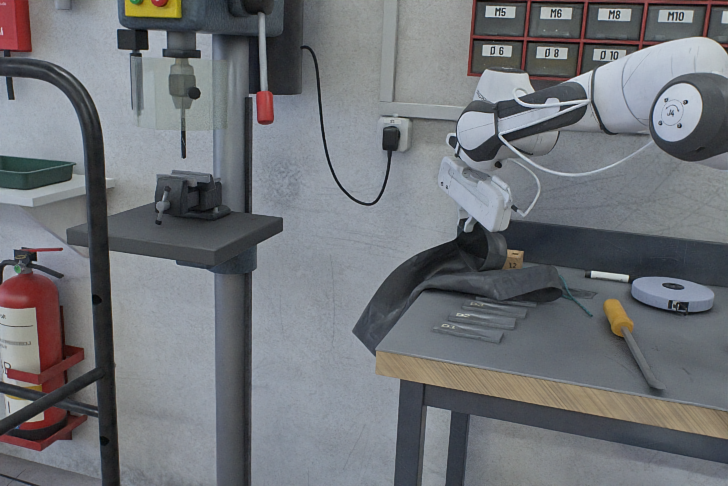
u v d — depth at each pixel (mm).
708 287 1493
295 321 1876
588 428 1086
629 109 995
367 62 1659
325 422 1917
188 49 1281
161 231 1296
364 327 1568
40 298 1968
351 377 1861
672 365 1101
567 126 1058
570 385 1033
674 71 926
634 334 1220
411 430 1178
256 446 2008
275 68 1559
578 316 1293
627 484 1688
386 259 1755
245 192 1519
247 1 1260
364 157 1713
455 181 1411
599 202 1564
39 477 2222
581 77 1041
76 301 2097
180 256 1222
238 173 1498
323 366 1880
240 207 1519
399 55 1631
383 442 1874
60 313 2122
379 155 1700
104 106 1915
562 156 1567
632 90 977
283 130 1765
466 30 1572
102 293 1120
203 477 2094
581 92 1027
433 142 1651
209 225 1353
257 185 1822
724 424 977
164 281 1981
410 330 1195
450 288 1375
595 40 1353
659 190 1519
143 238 1245
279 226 1430
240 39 1433
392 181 1704
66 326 2131
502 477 1787
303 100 1730
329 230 1786
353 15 1644
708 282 1506
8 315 1952
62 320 2126
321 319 1850
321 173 1758
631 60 990
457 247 1469
